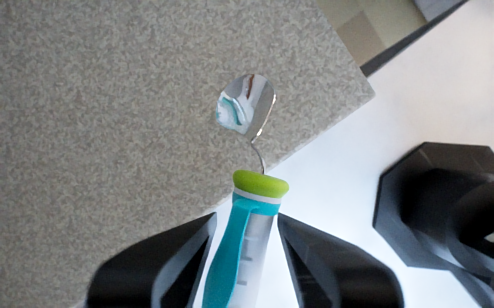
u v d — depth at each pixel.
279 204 0.129
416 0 0.965
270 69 0.187
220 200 0.203
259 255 0.127
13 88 0.196
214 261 0.121
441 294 0.367
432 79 0.326
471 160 0.330
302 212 0.357
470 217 0.267
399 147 0.340
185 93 0.192
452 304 0.368
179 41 0.187
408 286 0.367
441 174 0.314
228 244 0.118
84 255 0.214
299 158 0.347
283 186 0.124
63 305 0.222
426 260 0.351
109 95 0.194
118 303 0.063
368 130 0.338
